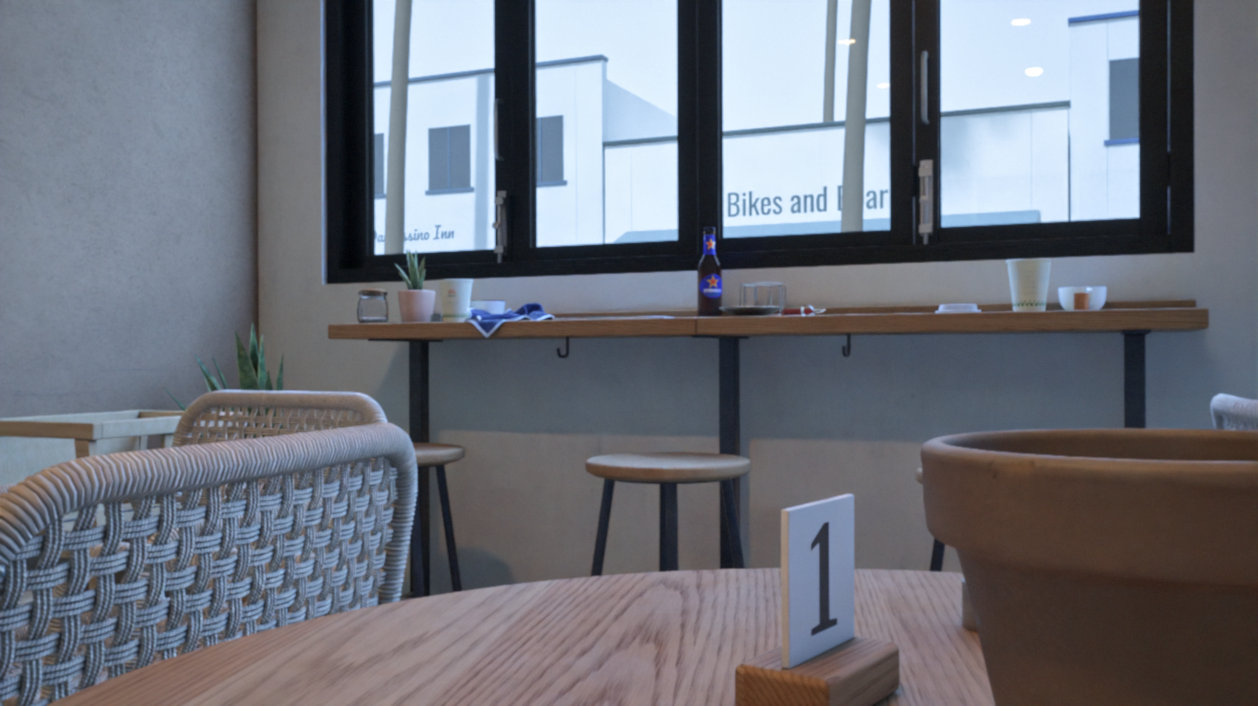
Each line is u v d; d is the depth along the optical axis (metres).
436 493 3.086
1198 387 2.333
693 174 2.861
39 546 0.621
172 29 3.032
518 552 2.983
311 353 3.257
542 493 2.953
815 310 2.352
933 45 2.620
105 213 2.828
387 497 0.997
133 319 2.907
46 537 0.623
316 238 3.249
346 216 3.274
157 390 2.980
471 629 0.487
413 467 1.014
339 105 3.246
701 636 0.473
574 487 2.916
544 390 2.950
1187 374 2.341
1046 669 0.246
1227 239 2.311
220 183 3.194
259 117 3.332
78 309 2.753
